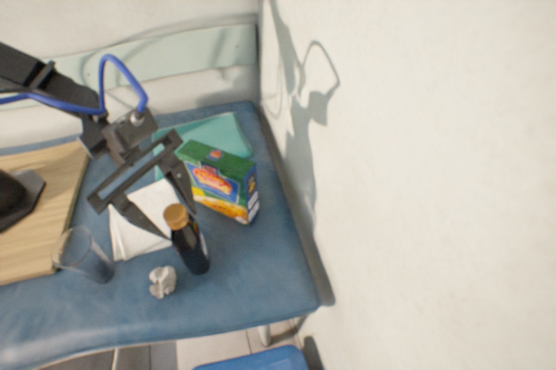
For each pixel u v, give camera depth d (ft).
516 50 0.285
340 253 1.134
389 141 0.650
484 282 0.387
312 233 1.540
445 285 0.492
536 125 0.279
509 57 0.294
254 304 1.201
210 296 1.218
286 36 1.334
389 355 0.761
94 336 1.028
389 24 0.529
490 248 0.371
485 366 0.402
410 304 0.632
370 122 0.725
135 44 1.828
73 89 0.840
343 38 0.759
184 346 2.837
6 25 1.513
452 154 0.440
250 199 1.371
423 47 0.448
